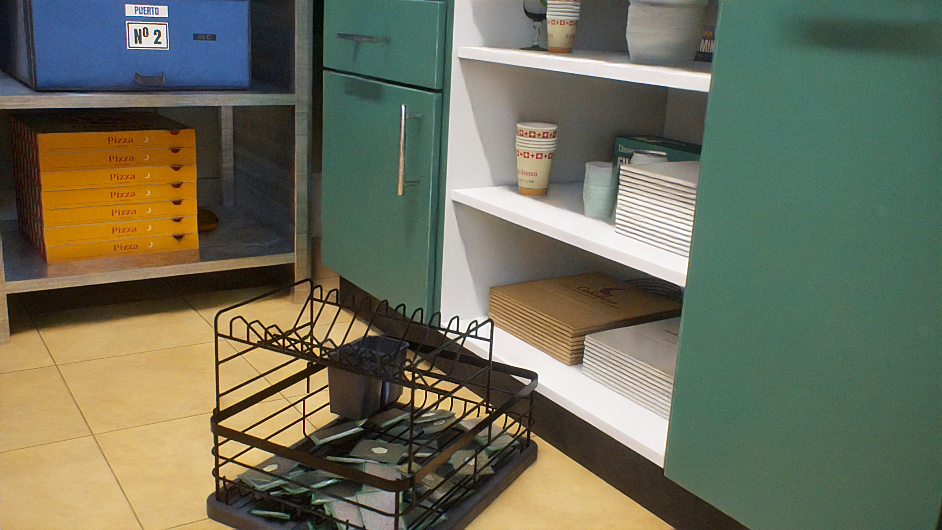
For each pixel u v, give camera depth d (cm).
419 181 175.9
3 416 157.2
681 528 132.8
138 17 191.4
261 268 249.6
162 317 208.5
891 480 97.9
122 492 135.6
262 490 130.0
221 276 240.8
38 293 220.0
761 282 109.7
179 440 152.2
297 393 172.6
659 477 135.6
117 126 207.3
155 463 144.4
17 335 193.3
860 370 99.7
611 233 145.2
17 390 167.4
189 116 254.1
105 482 138.1
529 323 169.2
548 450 155.6
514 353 165.5
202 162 259.3
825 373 103.5
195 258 209.1
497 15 168.2
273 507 126.5
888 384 97.0
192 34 198.3
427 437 157.2
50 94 182.5
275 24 223.0
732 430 116.0
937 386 92.5
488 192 171.8
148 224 209.1
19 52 192.2
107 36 189.0
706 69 136.0
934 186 90.5
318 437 144.8
